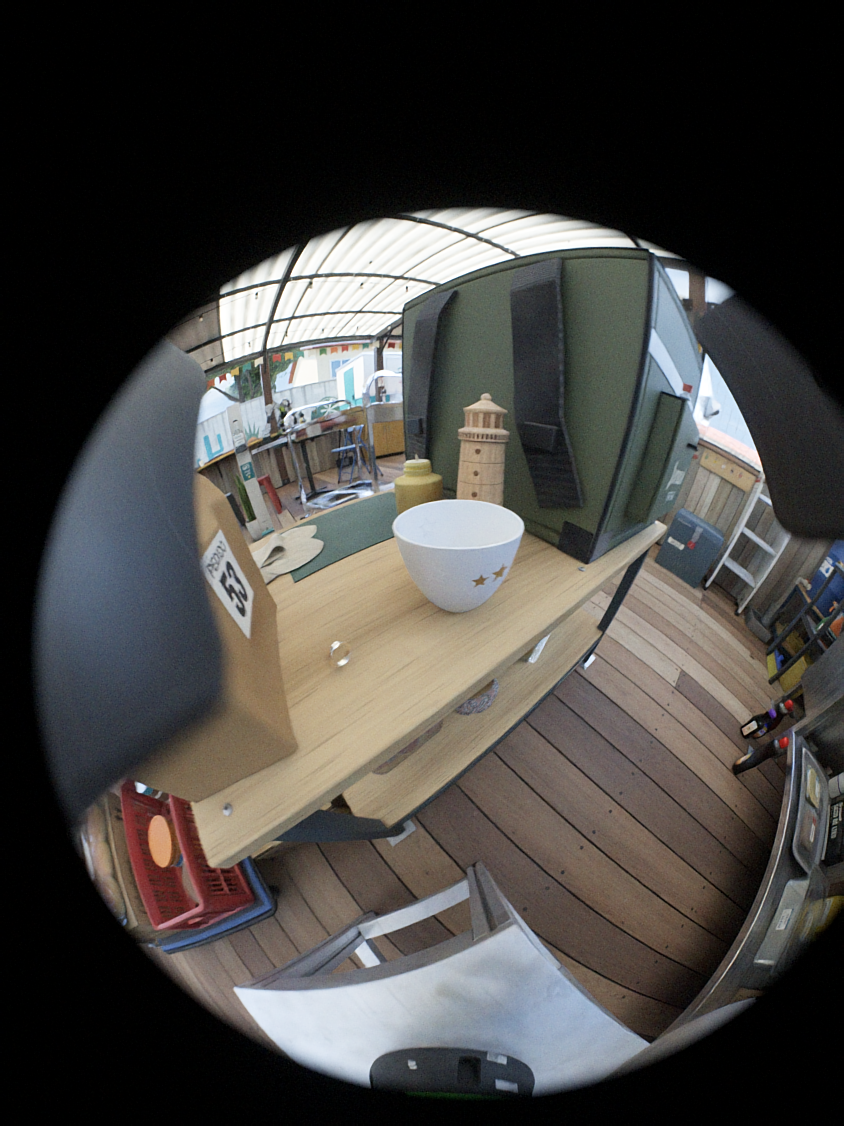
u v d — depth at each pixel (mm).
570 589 257
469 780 629
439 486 331
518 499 309
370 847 495
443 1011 66
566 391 168
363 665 184
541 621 223
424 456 365
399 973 94
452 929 377
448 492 400
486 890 253
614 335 88
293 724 149
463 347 186
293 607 223
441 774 482
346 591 239
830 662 385
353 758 140
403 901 415
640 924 340
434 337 172
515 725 576
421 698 170
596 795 602
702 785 584
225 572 107
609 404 151
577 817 566
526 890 447
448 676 182
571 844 520
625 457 185
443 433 320
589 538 267
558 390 156
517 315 105
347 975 93
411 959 120
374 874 451
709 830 482
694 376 151
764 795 501
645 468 221
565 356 136
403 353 238
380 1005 63
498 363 183
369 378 562
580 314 84
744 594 1186
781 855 195
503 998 78
